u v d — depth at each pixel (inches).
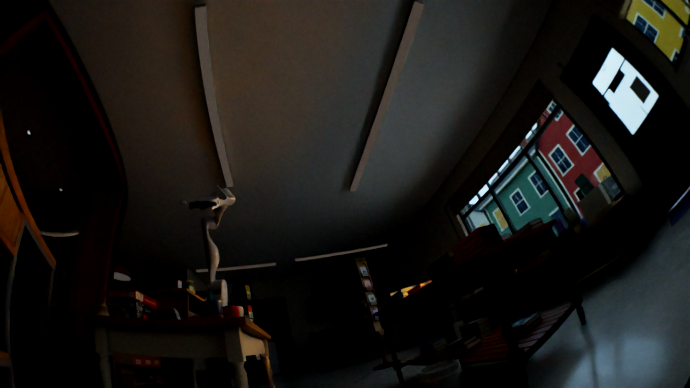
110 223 86.60
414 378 69.60
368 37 81.48
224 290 53.09
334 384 98.22
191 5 54.71
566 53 70.33
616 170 56.47
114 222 88.39
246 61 78.39
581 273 61.41
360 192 169.71
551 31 74.04
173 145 97.89
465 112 126.29
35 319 56.94
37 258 20.06
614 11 32.03
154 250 169.87
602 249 55.24
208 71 74.20
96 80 57.79
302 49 80.44
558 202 93.78
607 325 21.74
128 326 25.89
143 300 33.92
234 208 149.93
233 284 122.92
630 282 26.23
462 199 166.28
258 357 101.53
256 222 169.88
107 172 86.37
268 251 215.36
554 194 96.23
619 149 53.61
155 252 172.94
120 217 100.31
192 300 44.13
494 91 115.77
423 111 119.80
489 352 40.51
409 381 67.82
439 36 84.55
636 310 15.49
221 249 192.63
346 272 306.22
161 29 56.77
